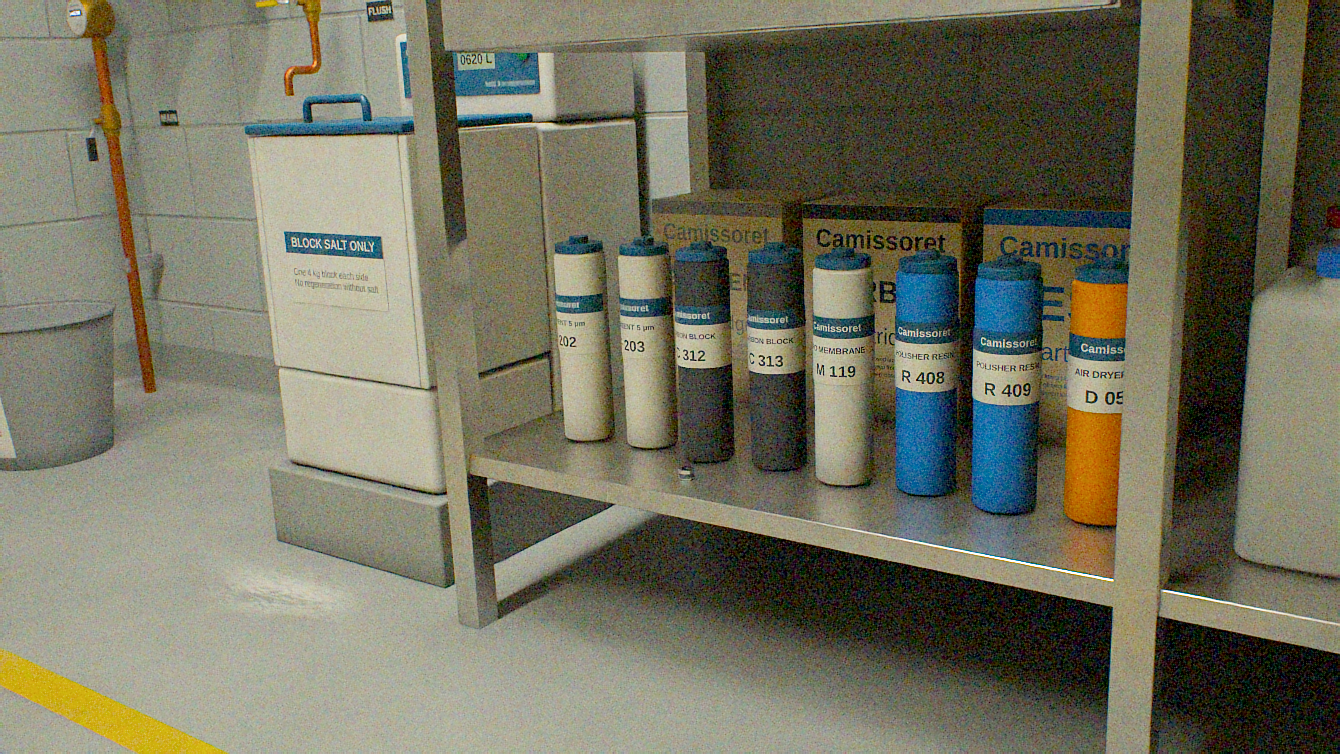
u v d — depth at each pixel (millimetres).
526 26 1244
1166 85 895
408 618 1523
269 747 1233
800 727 1227
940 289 1172
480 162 1609
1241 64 1407
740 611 1502
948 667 1338
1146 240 927
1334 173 1376
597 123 1804
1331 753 1142
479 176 1610
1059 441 1378
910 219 1425
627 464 1373
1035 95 1551
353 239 1591
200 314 2737
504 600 1564
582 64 1760
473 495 1449
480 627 1483
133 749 1239
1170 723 1205
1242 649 1350
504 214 1657
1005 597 1509
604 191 1832
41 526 1918
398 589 1613
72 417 2228
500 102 1769
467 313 1409
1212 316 1485
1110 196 1426
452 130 1360
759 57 1770
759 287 1280
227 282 2651
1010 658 1352
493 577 1493
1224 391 1496
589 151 1793
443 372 1418
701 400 1345
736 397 1625
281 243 1682
